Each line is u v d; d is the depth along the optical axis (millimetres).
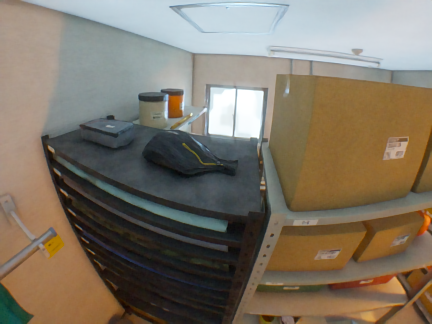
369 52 1015
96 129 525
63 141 493
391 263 250
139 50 1154
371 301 271
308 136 280
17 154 342
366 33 629
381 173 256
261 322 394
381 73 1861
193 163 458
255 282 317
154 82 1412
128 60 1042
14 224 262
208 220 343
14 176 316
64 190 456
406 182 243
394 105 241
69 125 606
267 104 2265
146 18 746
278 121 539
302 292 401
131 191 354
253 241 299
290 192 316
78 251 497
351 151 267
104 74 836
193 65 2415
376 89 247
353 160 267
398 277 686
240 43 1394
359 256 301
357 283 344
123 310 628
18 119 361
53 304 264
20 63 364
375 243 285
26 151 380
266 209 553
